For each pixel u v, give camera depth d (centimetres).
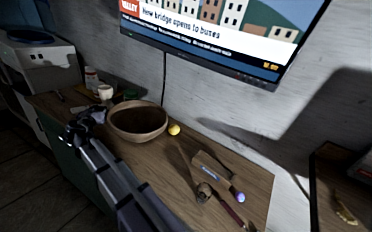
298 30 47.5
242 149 89.1
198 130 100.3
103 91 85.7
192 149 86.9
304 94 64.4
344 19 52.4
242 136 85.7
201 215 62.3
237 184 75.3
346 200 55.4
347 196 56.7
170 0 62.7
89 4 104.3
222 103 83.7
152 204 43.1
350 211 52.6
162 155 80.4
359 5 50.3
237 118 82.8
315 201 52.8
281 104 69.7
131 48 101.2
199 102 91.0
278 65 53.0
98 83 108.2
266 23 50.4
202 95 88.0
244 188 74.4
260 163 87.0
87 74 108.3
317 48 57.5
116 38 104.4
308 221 87.1
